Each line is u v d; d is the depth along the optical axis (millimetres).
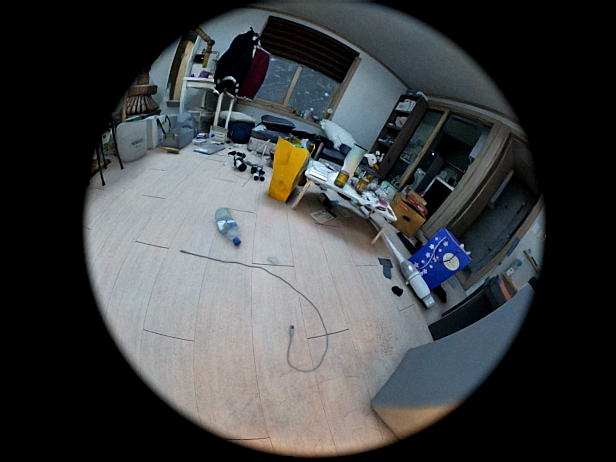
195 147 1079
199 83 931
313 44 1236
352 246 911
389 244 1037
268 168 1284
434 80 1176
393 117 2337
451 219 1523
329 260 743
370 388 315
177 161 809
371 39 1011
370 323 542
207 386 186
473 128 1427
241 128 1425
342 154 2093
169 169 709
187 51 710
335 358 388
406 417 144
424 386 196
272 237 703
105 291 146
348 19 718
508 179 1075
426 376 230
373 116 2337
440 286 966
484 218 1839
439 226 1672
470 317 399
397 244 1208
